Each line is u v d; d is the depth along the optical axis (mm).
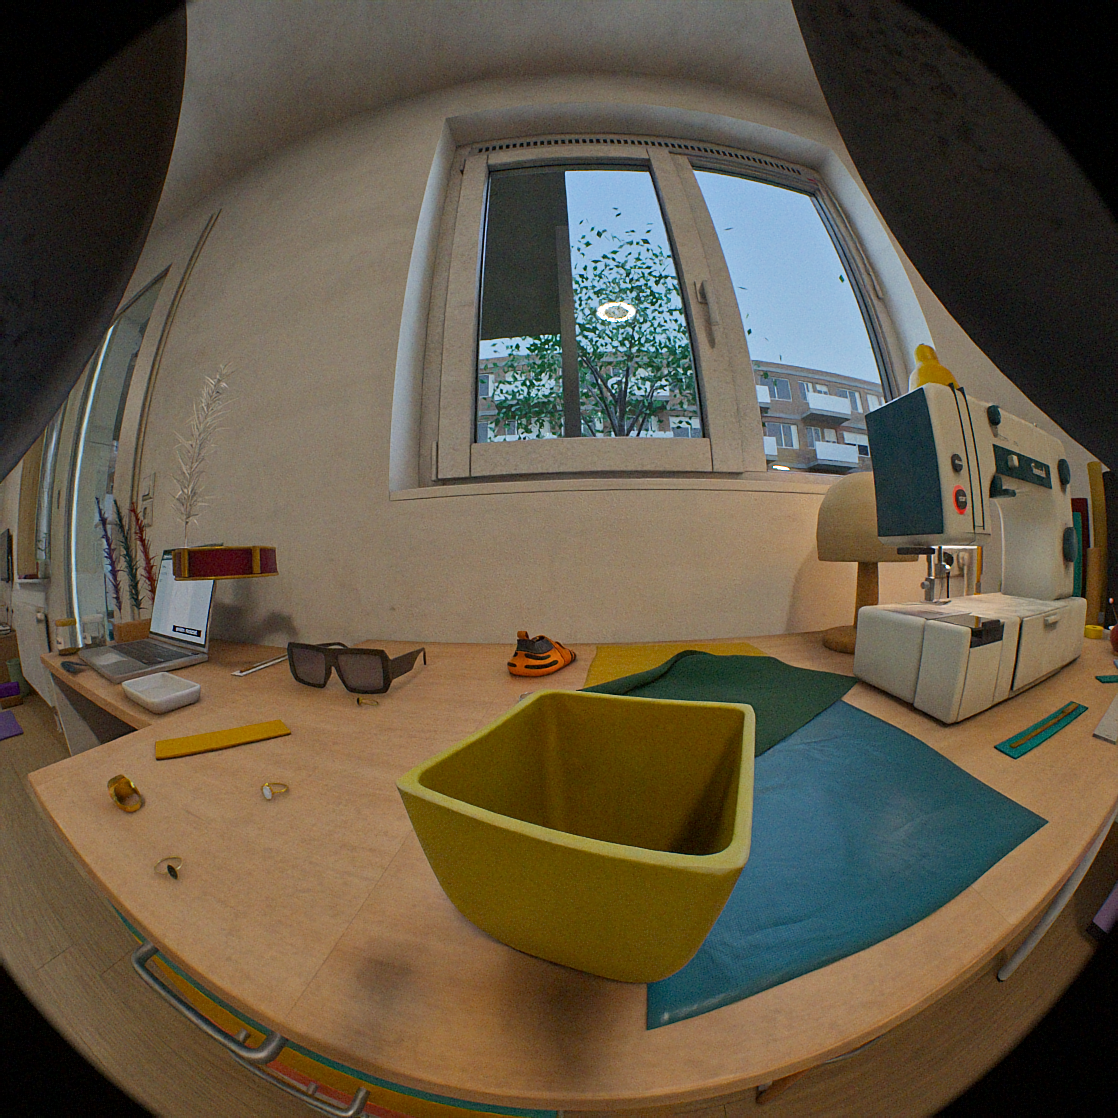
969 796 112
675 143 725
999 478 202
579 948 76
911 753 184
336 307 706
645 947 65
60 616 913
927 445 227
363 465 708
